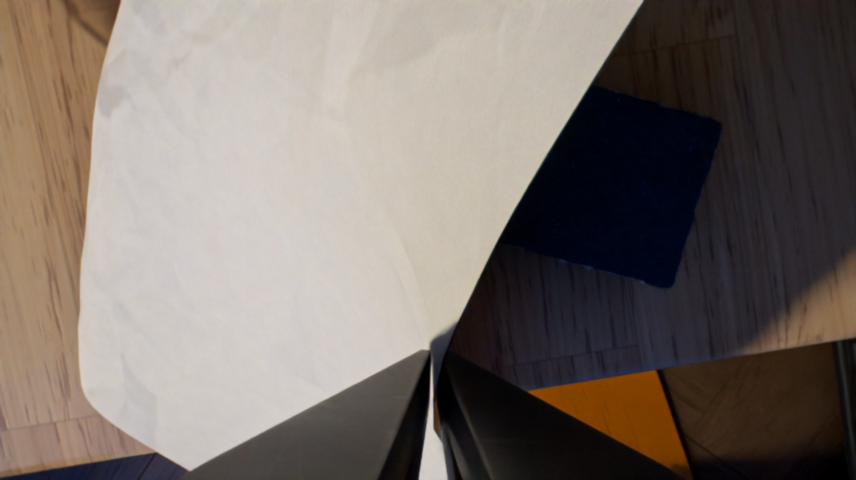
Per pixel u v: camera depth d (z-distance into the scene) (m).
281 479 0.089
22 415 0.289
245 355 0.234
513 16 0.108
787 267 0.278
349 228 0.169
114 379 0.260
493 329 0.282
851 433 0.993
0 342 0.286
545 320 0.281
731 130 0.274
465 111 0.117
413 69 0.132
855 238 0.276
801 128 0.273
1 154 0.280
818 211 0.276
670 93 0.273
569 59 0.097
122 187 0.238
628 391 1.200
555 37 0.099
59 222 0.281
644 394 1.200
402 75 0.135
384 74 0.140
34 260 0.283
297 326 0.214
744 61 0.271
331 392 0.215
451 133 0.120
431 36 0.127
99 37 0.274
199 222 0.224
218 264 0.225
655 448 1.208
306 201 0.184
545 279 0.280
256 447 0.097
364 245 0.165
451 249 0.119
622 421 1.205
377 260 0.162
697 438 1.218
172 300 0.239
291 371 0.225
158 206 0.231
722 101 0.273
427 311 0.130
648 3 0.270
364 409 0.111
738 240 0.277
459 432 0.116
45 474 1.245
